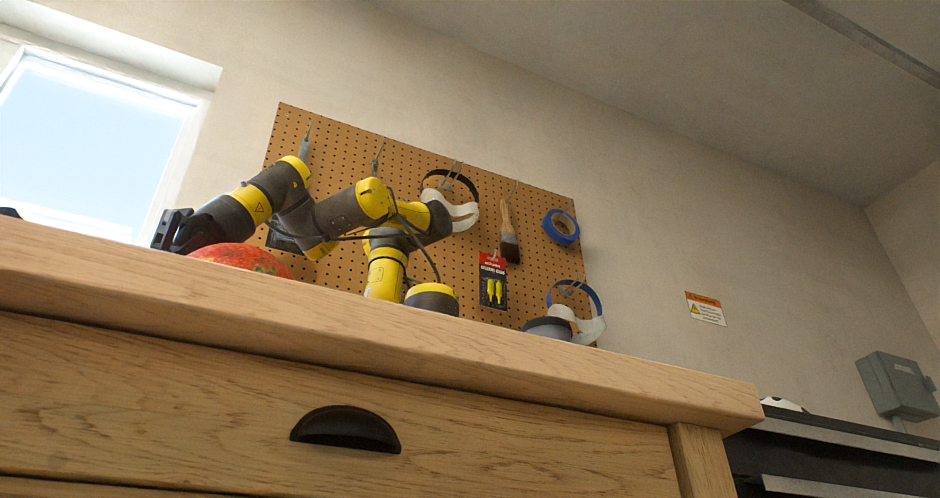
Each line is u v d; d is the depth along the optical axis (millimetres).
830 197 2799
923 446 1153
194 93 1549
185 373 511
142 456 464
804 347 2020
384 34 1911
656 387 679
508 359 605
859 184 2752
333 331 534
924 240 2603
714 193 2319
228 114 1446
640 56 2158
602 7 1998
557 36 2082
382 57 1841
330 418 525
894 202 2764
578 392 649
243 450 499
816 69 2226
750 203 2408
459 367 591
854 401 1979
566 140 2053
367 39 1857
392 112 1722
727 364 1785
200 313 494
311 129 1509
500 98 2011
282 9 1751
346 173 1482
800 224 2507
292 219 937
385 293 1034
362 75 1752
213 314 496
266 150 1438
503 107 1990
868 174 2699
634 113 2372
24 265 447
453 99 1889
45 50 1417
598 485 639
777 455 952
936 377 2318
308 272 1278
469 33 2063
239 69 1543
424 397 602
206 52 1523
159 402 490
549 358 631
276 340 535
